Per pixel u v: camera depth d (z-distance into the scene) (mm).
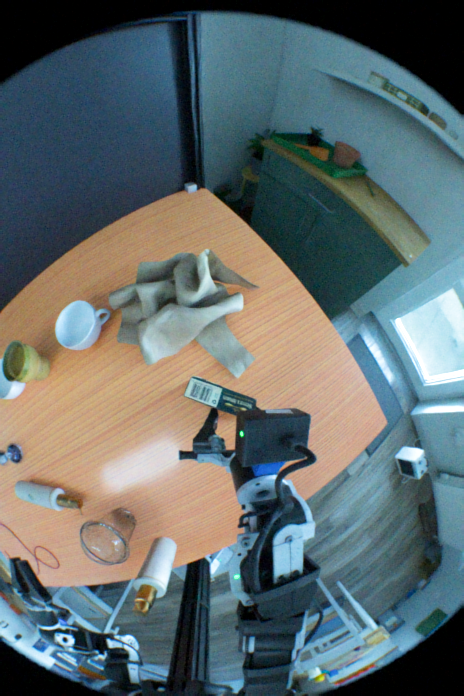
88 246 487
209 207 509
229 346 420
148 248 479
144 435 394
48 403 403
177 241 482
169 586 931
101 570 316
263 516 151
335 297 976
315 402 407
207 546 345
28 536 318
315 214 737
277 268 467
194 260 386
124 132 260
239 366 413
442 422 864
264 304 447
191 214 503
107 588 888
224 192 1099
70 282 463
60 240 433
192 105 238
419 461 874
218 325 423
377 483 1079
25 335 436
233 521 359
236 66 287
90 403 405
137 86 149
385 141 353
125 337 408
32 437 385
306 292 455
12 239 314
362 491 1074
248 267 466
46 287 463
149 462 383
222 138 792
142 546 341
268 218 1029
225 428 398
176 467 382
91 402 405
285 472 147
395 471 1089
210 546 345
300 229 847
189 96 212
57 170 253
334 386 413
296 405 406
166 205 513
